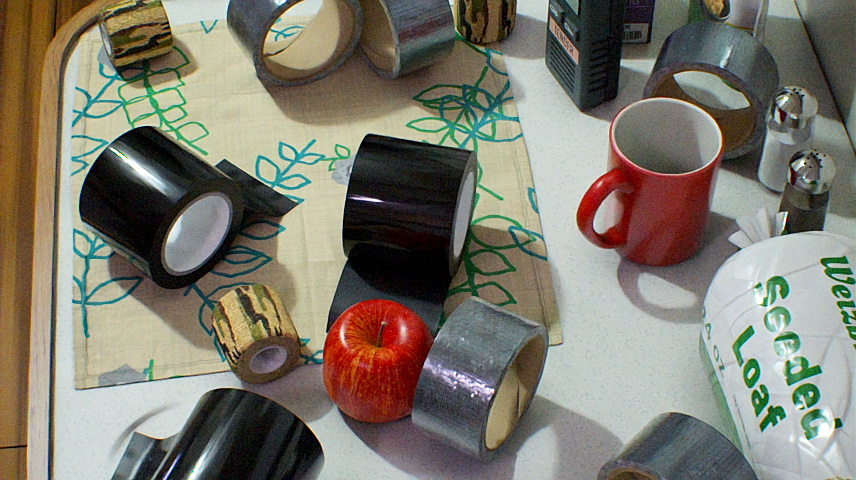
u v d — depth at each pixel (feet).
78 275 4.152
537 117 4.517
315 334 4.034
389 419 3.824
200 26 4.746
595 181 3.986
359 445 3.836
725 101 4.560
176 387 3.940
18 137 7.939
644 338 4.035
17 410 6.913
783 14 4.794
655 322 4.066
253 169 4.386
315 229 4.252
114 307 4.089
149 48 4.568
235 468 3.443
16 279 7.371
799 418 3.412
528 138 4.466
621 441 3.842
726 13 4.445
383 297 4.042
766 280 3.628
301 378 3.958
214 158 4.412
